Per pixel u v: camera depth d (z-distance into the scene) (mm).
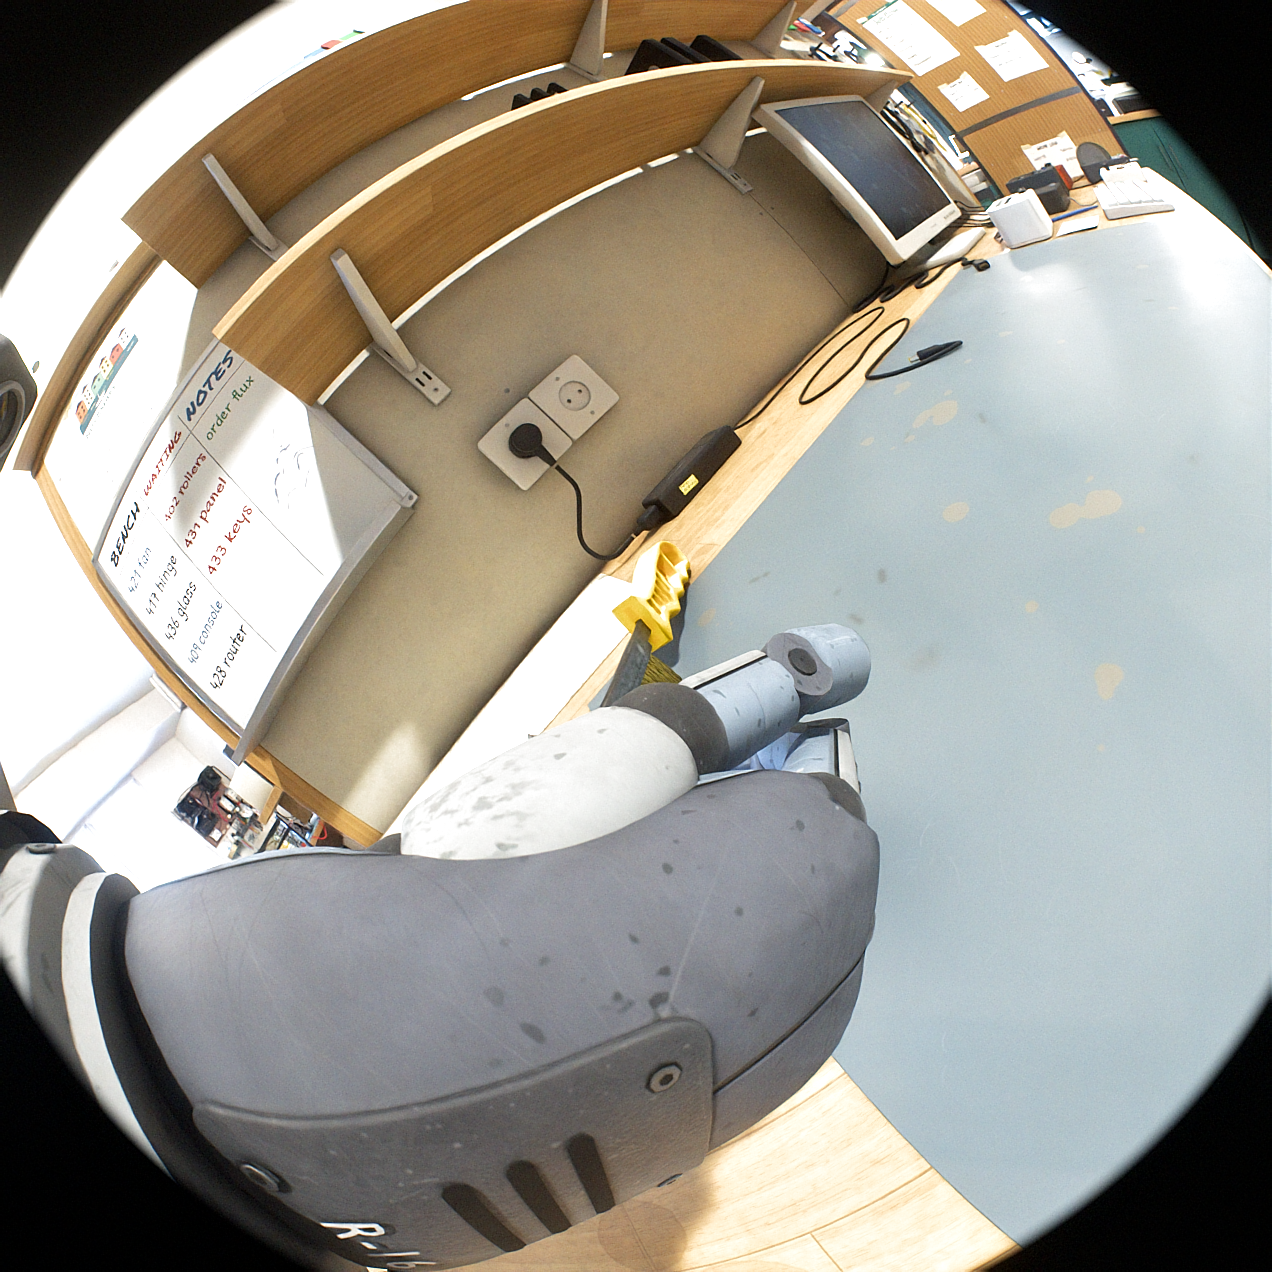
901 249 441
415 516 487
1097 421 118
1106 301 130
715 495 441
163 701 1786
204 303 281
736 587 281
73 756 805
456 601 526
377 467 444
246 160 140
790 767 62
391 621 501
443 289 425
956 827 96
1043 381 161
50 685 598
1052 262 208
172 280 230
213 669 404
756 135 481
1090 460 115
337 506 438
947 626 142
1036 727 93
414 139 317
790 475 335
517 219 395
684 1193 51
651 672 237
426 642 522
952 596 148
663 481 511
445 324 441
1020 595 121
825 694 73
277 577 424
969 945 70
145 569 332
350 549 455
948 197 451
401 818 506
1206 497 58
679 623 306
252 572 409
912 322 377
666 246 504
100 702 1075
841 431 320
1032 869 70
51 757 618
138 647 349
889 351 367
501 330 468
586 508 558
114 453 270
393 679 515
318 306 260
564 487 543
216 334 174
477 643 546
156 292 221
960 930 75
